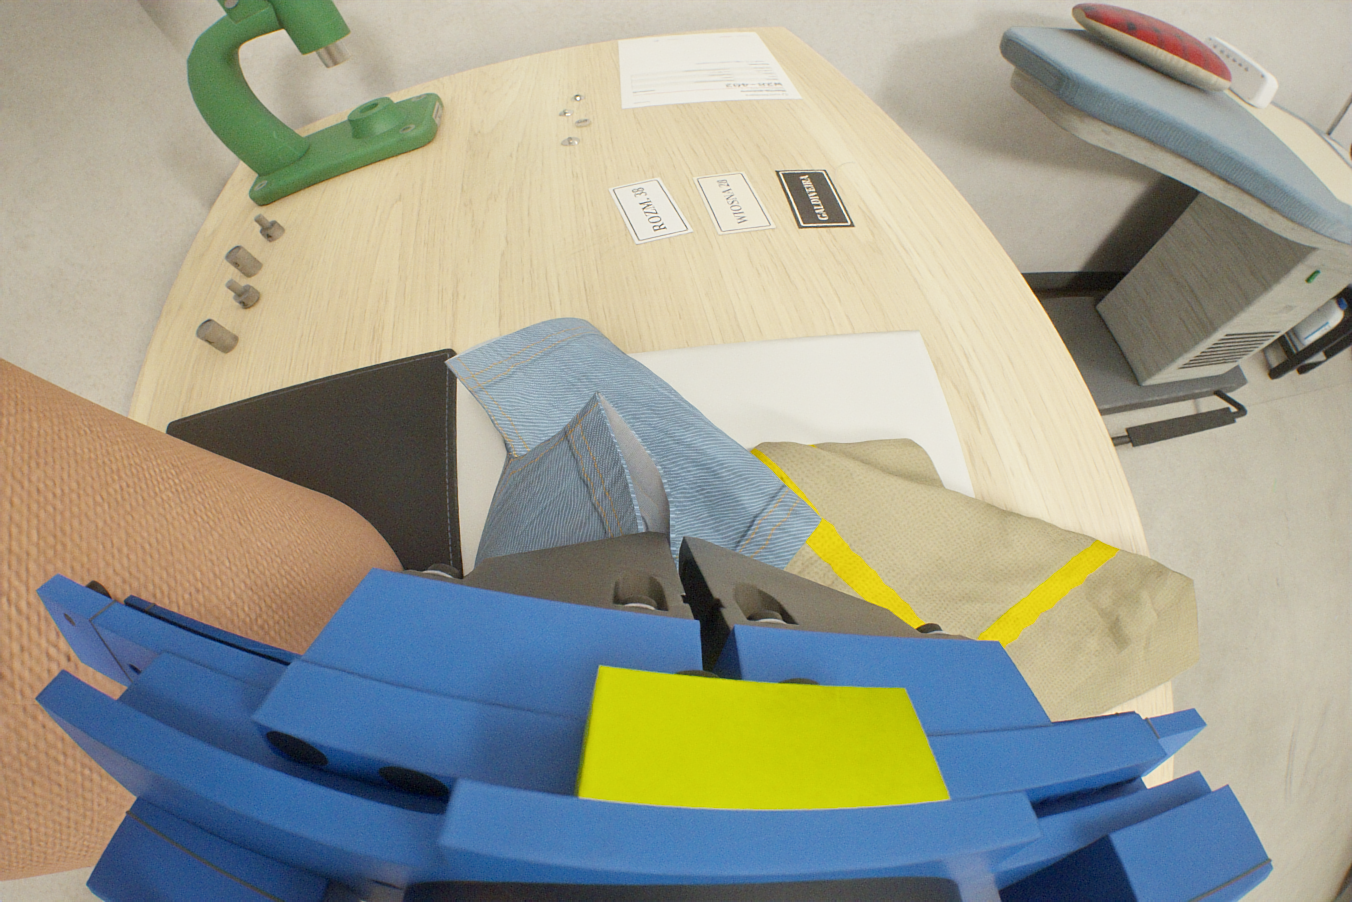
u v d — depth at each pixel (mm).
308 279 337
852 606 87
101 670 56
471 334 294
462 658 54
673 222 306
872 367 257
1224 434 931
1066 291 1127
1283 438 885
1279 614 737
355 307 317
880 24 433
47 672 59
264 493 180
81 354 281
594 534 165
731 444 214
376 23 369
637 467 159
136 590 94
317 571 176
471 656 54
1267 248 436
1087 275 1045
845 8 412
